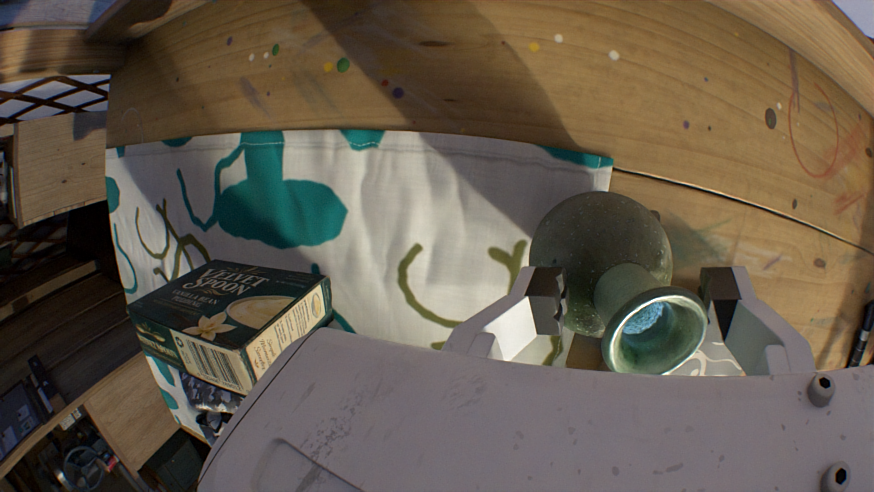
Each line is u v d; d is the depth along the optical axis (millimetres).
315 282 185
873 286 120
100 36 119
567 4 127
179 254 221
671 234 156
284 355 92
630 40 128
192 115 180
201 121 180
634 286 82
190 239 213
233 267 198
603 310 91
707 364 154
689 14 113
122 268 248
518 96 149
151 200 210
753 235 145
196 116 179
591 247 106
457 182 167
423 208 174
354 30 148
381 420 62
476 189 166
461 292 186
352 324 207
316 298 181
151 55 168
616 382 53
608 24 127
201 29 157
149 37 162
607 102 142
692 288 163
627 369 79
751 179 135
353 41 151
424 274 186
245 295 158
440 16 140
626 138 146
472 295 186
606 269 102
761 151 128
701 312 67
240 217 197
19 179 398
